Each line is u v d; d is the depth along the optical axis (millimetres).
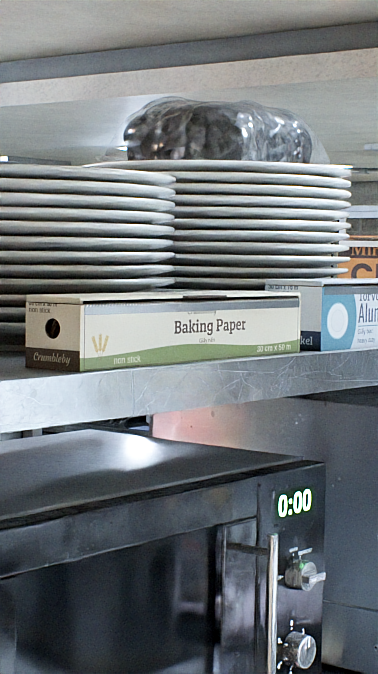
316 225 1567
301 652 1436
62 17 3199
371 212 7209
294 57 3181
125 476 1362
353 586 1687
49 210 1243
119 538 1223
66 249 1281
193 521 1309
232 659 1374
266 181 1541
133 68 3657
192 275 1550
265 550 1354
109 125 4314
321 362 1359
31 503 1206
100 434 1676
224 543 1353
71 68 3801
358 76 3074
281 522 1432
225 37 3449
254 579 1397
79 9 3090
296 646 1436
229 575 1362
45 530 1145
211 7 3036
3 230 1251
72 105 3751
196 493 1311
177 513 1288
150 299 1254
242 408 1785
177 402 1177
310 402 1717
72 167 1250
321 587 1503
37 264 1275
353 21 3183
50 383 1049
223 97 3497
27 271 1246
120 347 1130
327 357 1367
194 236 1530
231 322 1258
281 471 1430
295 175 1542
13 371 1089
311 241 1597
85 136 4735
